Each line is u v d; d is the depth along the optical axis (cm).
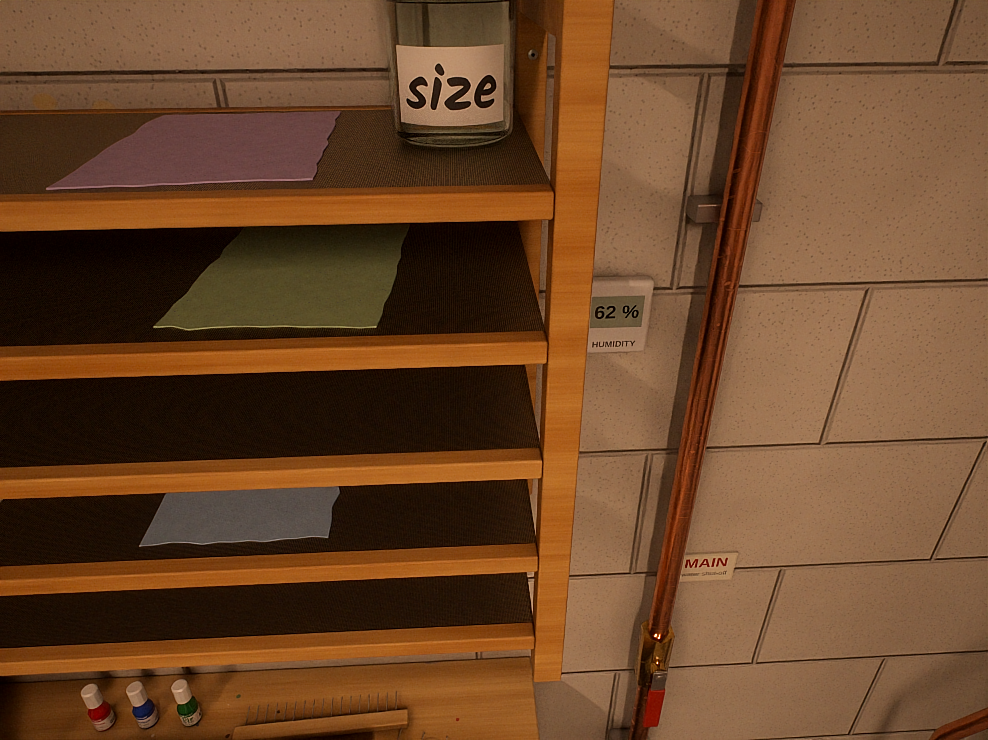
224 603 57.5
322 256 52.1
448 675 93.7
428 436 47.5
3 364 39.1
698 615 93.9
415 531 52.1
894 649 100.5
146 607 57.2
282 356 39.8
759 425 77.2
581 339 40.4
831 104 59.2
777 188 62.9
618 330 67.8
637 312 66.8
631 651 97.3
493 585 59.1
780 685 103.6
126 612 56.7
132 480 44.0
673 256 65.8
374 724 86.5
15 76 54.5
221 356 39.6
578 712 104.3
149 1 52.4
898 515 86.0
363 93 56.6
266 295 46.0
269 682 92.9
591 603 91.4
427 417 49.5
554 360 41.0
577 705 103.3
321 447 46.5
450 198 35.5
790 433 78.1
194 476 44.1
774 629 96.5
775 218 64.4
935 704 108.6
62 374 39.6
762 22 50.8
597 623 93.6
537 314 43.7
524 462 45.0
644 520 84.0
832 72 57.8
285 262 51.0
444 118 41.9
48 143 45.9
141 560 49.6
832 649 99.6
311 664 94.8
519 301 45.4
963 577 92.9
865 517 85.8
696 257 66.0
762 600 93.0
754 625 95.8
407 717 87.3
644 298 66.1
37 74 54.6
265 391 52.6
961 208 64.9
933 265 67.9
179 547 50.8
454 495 55.6
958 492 84.5
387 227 57.7
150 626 55.5
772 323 70.3
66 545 51.0
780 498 83.3
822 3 55.0
